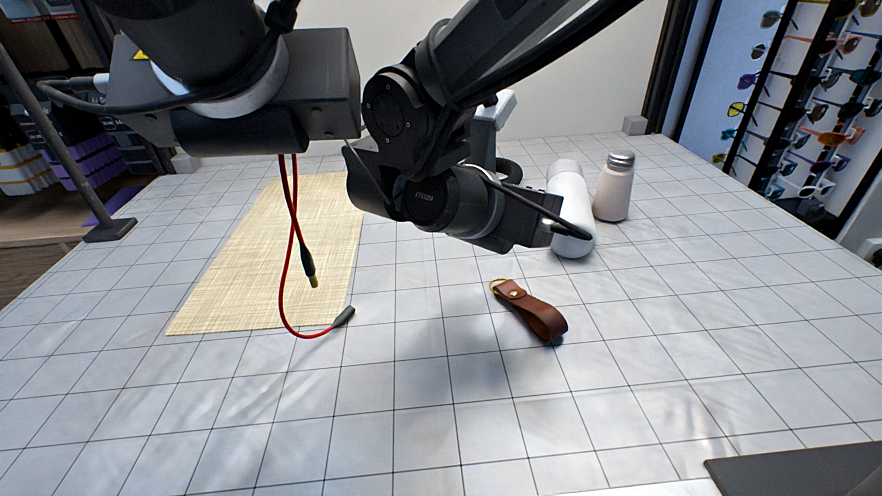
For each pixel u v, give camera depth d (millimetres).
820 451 288
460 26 218
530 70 200
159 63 186
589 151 872
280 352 454
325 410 390
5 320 526
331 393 405
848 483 270
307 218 698
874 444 290
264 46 198
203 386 421
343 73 228
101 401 413
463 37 220
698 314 464
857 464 280
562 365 417
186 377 432
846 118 1165
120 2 154
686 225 616
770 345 423
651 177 754
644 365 411
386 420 377
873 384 379
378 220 682
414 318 486
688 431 352
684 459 333
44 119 581
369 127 292
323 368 432
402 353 442
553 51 188
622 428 358
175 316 513
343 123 249
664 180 742
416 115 256
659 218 637
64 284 583
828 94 1224
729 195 683
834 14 954
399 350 446
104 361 458
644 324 457
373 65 836
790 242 566
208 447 366
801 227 594
